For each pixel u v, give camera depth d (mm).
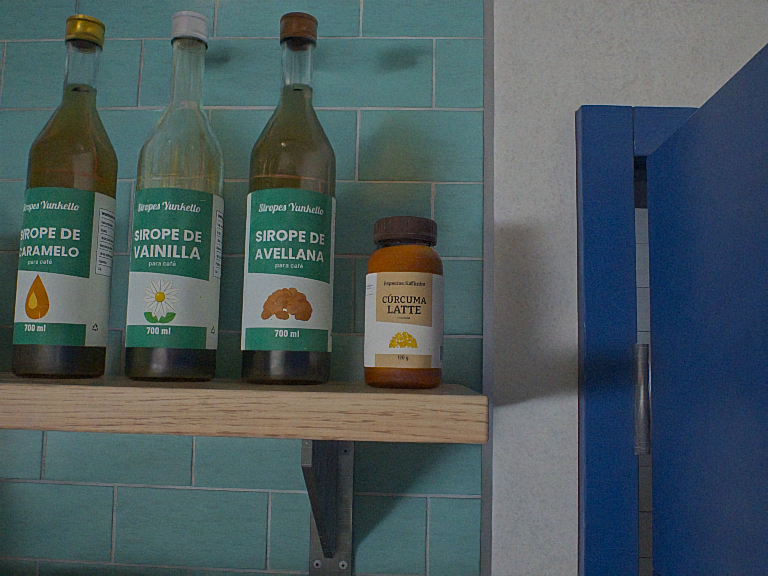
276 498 635
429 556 625
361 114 671
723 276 455
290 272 519
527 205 656
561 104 665
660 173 586
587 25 673
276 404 425
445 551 625
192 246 531
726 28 668
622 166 637
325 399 425
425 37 678
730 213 445
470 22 678
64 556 636
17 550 638
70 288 529
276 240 521
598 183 636
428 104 670
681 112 640
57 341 522
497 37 675
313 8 685
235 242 662
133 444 645
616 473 608
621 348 619
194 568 632
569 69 669
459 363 643
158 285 520
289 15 562
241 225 663
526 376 639
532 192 657
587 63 669
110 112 680
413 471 634
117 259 664
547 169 659
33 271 526
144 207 531
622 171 636
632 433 611
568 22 674
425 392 449
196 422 426
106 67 686
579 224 645
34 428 429
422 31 678
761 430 397
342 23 682
